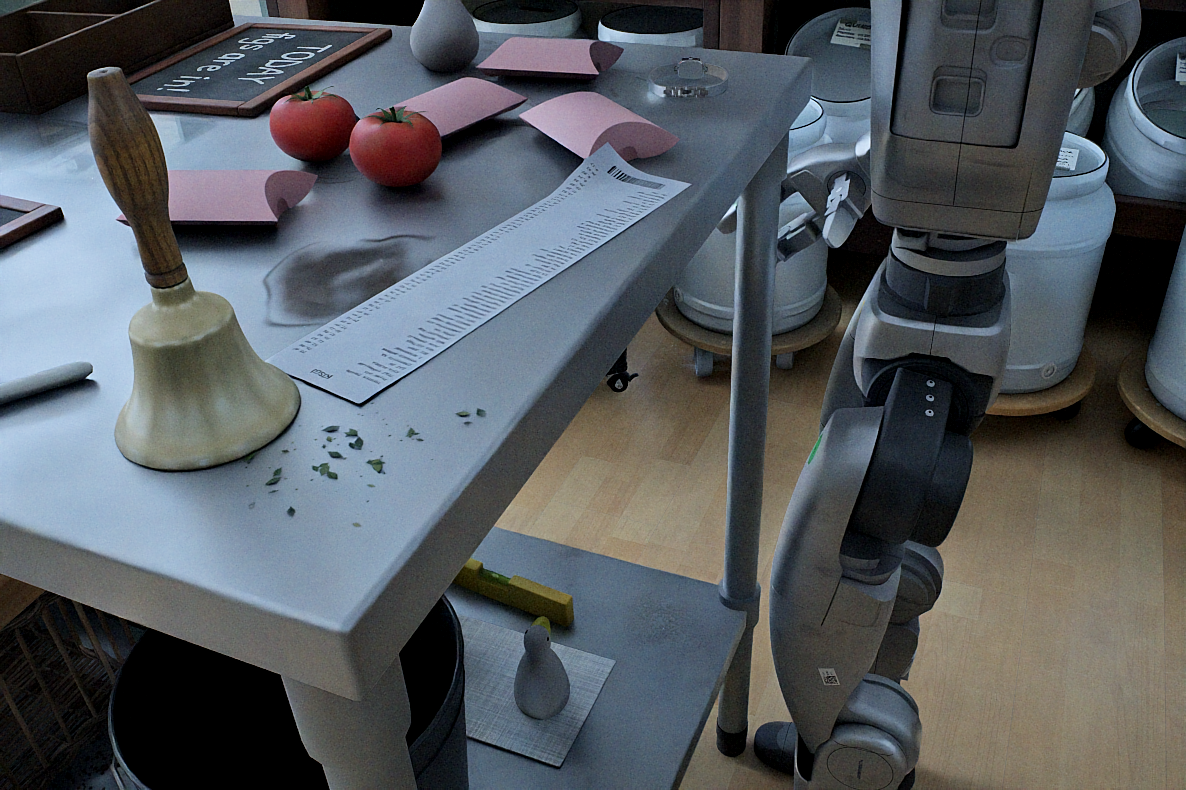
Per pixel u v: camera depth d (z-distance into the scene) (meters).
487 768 1.044
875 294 0.823
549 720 1.086
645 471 1.878
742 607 1.205
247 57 0.941
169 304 0.436
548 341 0.520
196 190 0.635
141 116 0.395
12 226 0.648
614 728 1.079
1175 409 1.765
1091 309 2.282
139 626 1.216
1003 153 0.663
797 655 0.888
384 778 0.453
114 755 0.809
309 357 0.515
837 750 0.937
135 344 0.437
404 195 0.678
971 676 1.464
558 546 1.311
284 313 0.555
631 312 0.580
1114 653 1.484
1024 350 1.790
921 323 0.784
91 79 0.384
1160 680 1.440
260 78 0.884
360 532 0.408
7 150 0.788
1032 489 1.791
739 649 1.253
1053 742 1.365
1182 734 1.364
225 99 0.843
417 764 0.776
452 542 0.430
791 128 1.860
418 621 0.415
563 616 1.189
